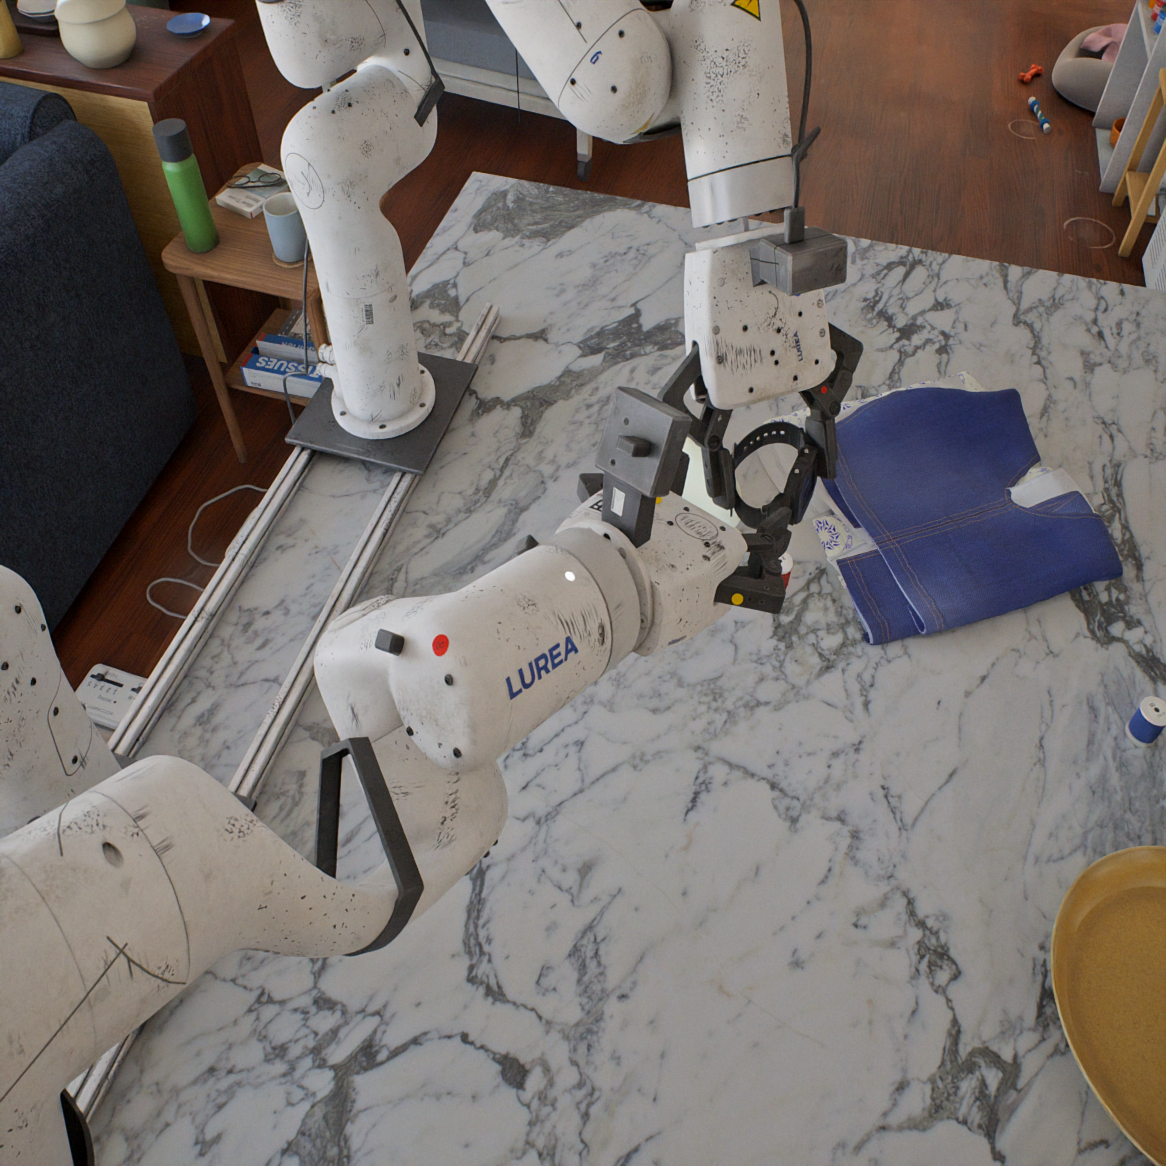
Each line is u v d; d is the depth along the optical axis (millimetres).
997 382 1168
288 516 1043
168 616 2008
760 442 735
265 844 400
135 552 2117
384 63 918
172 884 366
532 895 782
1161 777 842
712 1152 669
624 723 880
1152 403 1142
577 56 574
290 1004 732
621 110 584
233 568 970
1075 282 1293
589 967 747
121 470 2064
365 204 903
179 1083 699
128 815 370
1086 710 884
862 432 1072
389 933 454
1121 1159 664
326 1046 713
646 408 506
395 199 3005
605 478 529
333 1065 705
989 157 3130
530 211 1414
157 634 1979
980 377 1174
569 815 825
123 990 349
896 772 847
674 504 598
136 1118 685
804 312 658
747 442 725
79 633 1983
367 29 842
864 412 1083
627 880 789
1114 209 2933
